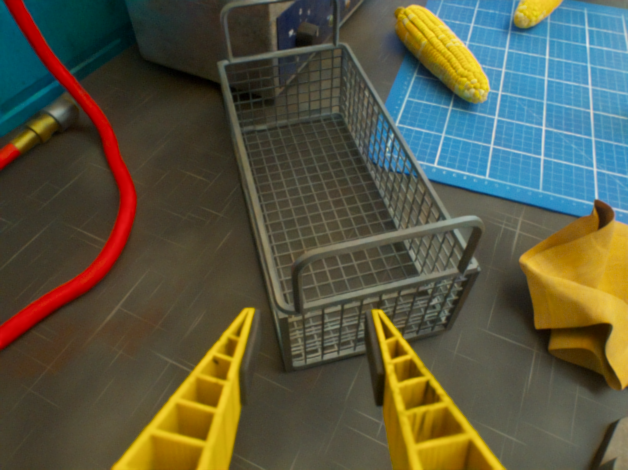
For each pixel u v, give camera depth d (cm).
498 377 32.2
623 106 52.0
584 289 31.5
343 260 38.3
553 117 50.5
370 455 28.9
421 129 48.8
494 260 38.6
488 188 43.5
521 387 31.8
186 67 51.8
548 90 53.7
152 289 36.2
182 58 51.1
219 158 45.8
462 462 9.1
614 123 50.1
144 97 51.9
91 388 31.2
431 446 8.7
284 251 38.7
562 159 46.2
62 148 46.3
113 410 30.3
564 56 58.5
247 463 28.5
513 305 35.9
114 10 58.3
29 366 32.1
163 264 37.7
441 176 44.4
